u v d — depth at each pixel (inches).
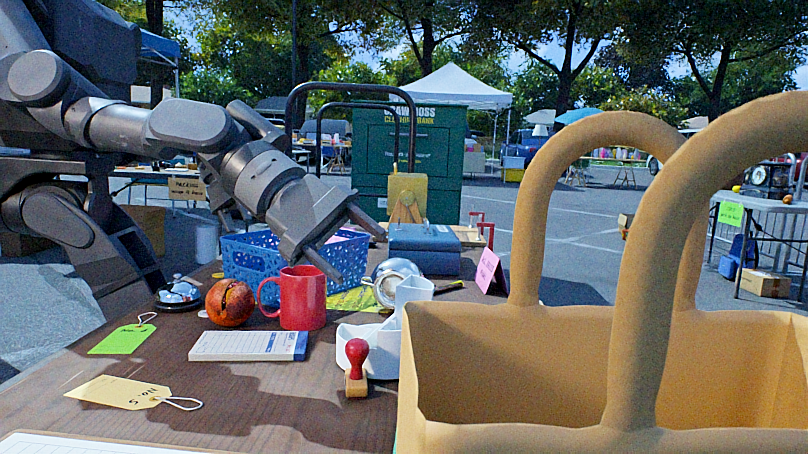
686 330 10.82
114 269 42.48
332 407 25.26
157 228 168.43
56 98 27.62
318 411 24.84
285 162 25.84
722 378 11.05
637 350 5.90
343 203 25.43
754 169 160.70
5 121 38.31
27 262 156.90
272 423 23.63
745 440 6.18
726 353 10.95
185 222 235.75
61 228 40.68
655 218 5.63
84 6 37.72
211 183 50.66
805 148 5.56
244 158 25.57
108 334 32.82
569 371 10.88
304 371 28.96
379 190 155.12
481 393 10.89
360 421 24.13
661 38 1138.19
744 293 158.76
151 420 23.43
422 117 150.98
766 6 1048.47
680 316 10.76
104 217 44.40
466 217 290.94
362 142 152.69
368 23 1324.80
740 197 156.67
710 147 5.51
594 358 10.85
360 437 22.85
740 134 5.50
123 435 22.20
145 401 24.98
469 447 6.00
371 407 25.43
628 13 1172.01
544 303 139.78
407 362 8.85
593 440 6.09
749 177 162.93
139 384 26.60
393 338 27.69
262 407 24.97
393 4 1350.40
